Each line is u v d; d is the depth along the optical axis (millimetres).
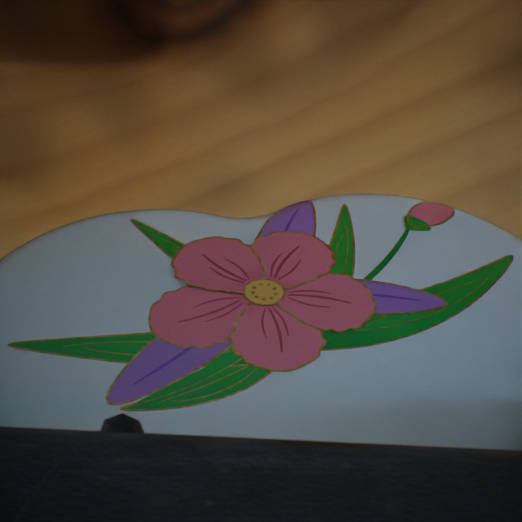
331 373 163
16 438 62
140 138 268
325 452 62
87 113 266
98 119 267
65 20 262
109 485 58
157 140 269
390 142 275
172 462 60
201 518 56
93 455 60
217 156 271
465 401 162
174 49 266
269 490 58
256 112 271
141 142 269
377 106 274
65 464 60
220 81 269
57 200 268
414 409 160
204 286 174
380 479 60
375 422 158
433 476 60
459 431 159
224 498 58
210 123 270
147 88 267
